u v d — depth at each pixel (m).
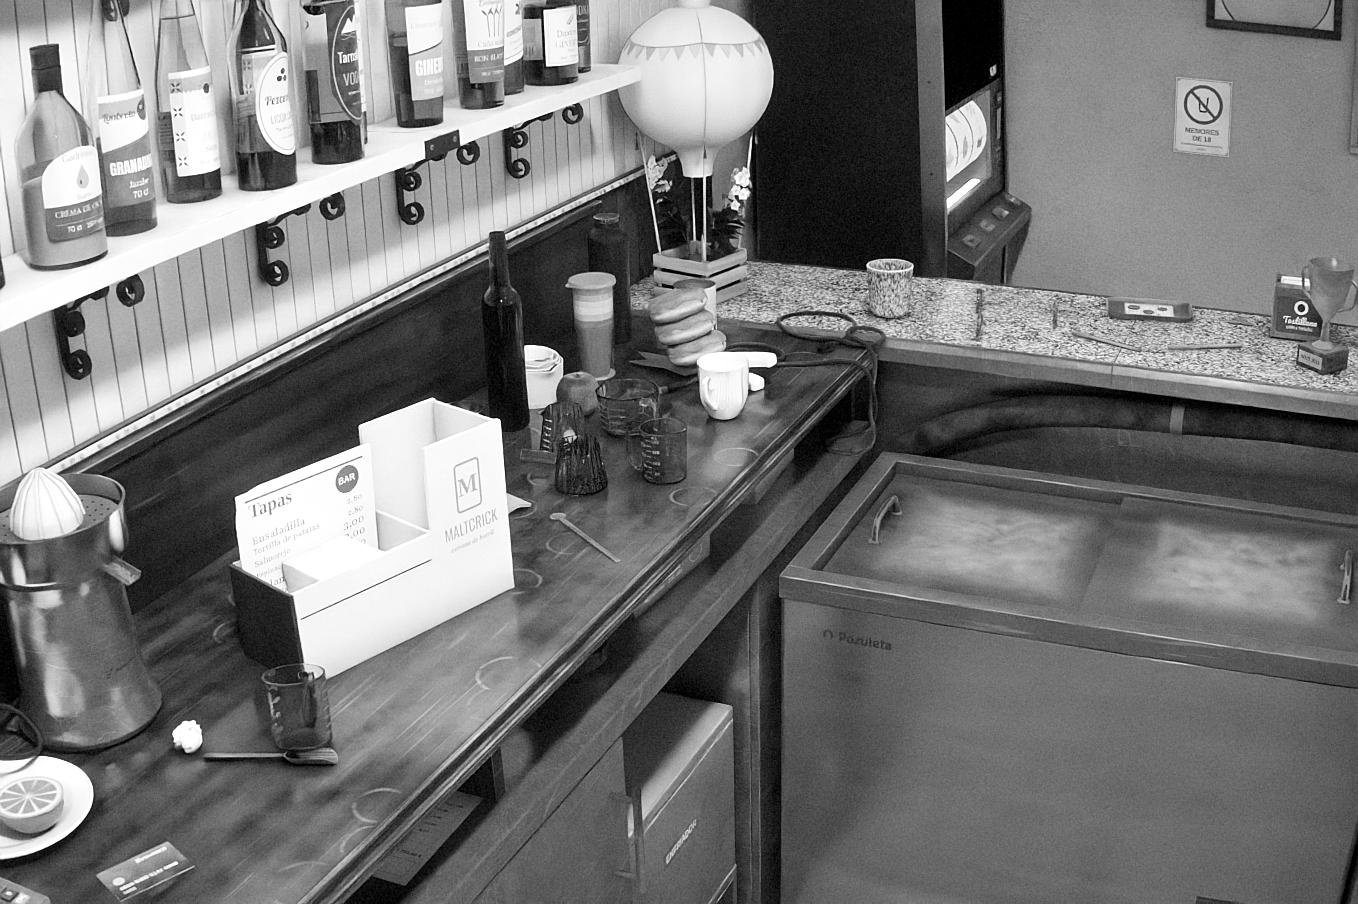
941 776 2.415
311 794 1.510
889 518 2.636
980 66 3.698
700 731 2.391
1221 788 2.218
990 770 2.374
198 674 1.734
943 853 2.469
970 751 2.376
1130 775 2.275
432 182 2.420
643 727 2.406
